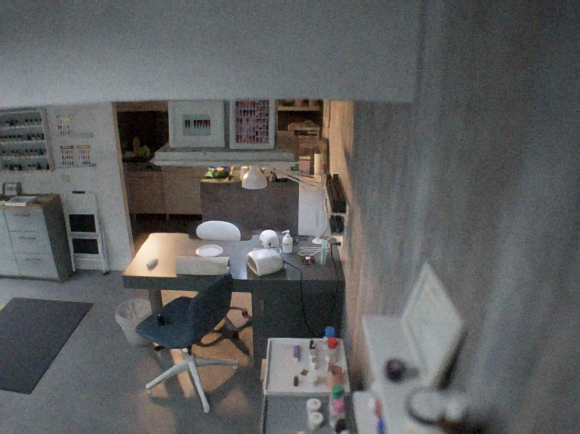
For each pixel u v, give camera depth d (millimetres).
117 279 4139
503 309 631
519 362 569
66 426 2409
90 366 2951
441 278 914
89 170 3900
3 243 3835
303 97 1166
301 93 1162
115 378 2854
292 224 4090
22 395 2608
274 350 2038
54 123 3722
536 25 521
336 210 2568
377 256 1656
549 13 486
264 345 2896
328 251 3020
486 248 703
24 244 3833
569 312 459
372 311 1727
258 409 2648
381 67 1129
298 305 2760
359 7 1068
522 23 558
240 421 2550
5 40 1100
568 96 462
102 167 3887
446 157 905
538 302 531
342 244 2803
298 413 1665
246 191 3968
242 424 2527
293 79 1147
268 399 1731
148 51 1120
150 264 2774
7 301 3670
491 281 679
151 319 2685
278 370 1906
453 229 861
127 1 1067
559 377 466
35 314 3502
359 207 2127
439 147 950
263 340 2879
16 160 3859
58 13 1075
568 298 463
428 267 966
